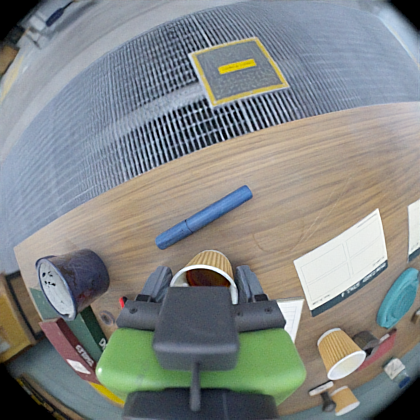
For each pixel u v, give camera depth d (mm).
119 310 213
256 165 183
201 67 1043
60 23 1282
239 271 132
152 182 197
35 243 237
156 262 201
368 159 164
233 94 1029
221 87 1036
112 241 207
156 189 196
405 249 158
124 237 205
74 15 1227
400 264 160
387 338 151
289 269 183
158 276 121
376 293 167
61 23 1277
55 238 225
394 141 155
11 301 455
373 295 168
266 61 986
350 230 170
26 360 343
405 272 153
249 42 988
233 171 186
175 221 195
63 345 184
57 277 172
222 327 50
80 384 338
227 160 186
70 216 216
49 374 325
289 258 182
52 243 227
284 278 184
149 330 67
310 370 183
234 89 1026
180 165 192
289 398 189
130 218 202
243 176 185
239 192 170
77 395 266
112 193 204
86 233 213
